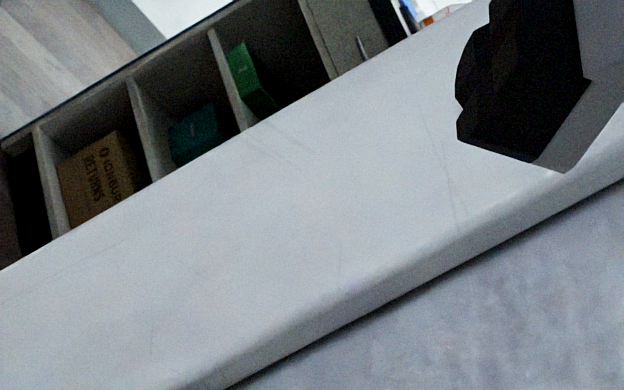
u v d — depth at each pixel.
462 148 0.335
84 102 2.827
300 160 0.358
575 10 0.160
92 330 0.362
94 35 3.938
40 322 0.372
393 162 0.343
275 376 0.346
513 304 0.325
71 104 2.831
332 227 0.342
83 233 0.382
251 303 0.341
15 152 2.883
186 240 0.362
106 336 0.358
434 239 0.326
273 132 0.367
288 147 0.362
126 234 0.374
